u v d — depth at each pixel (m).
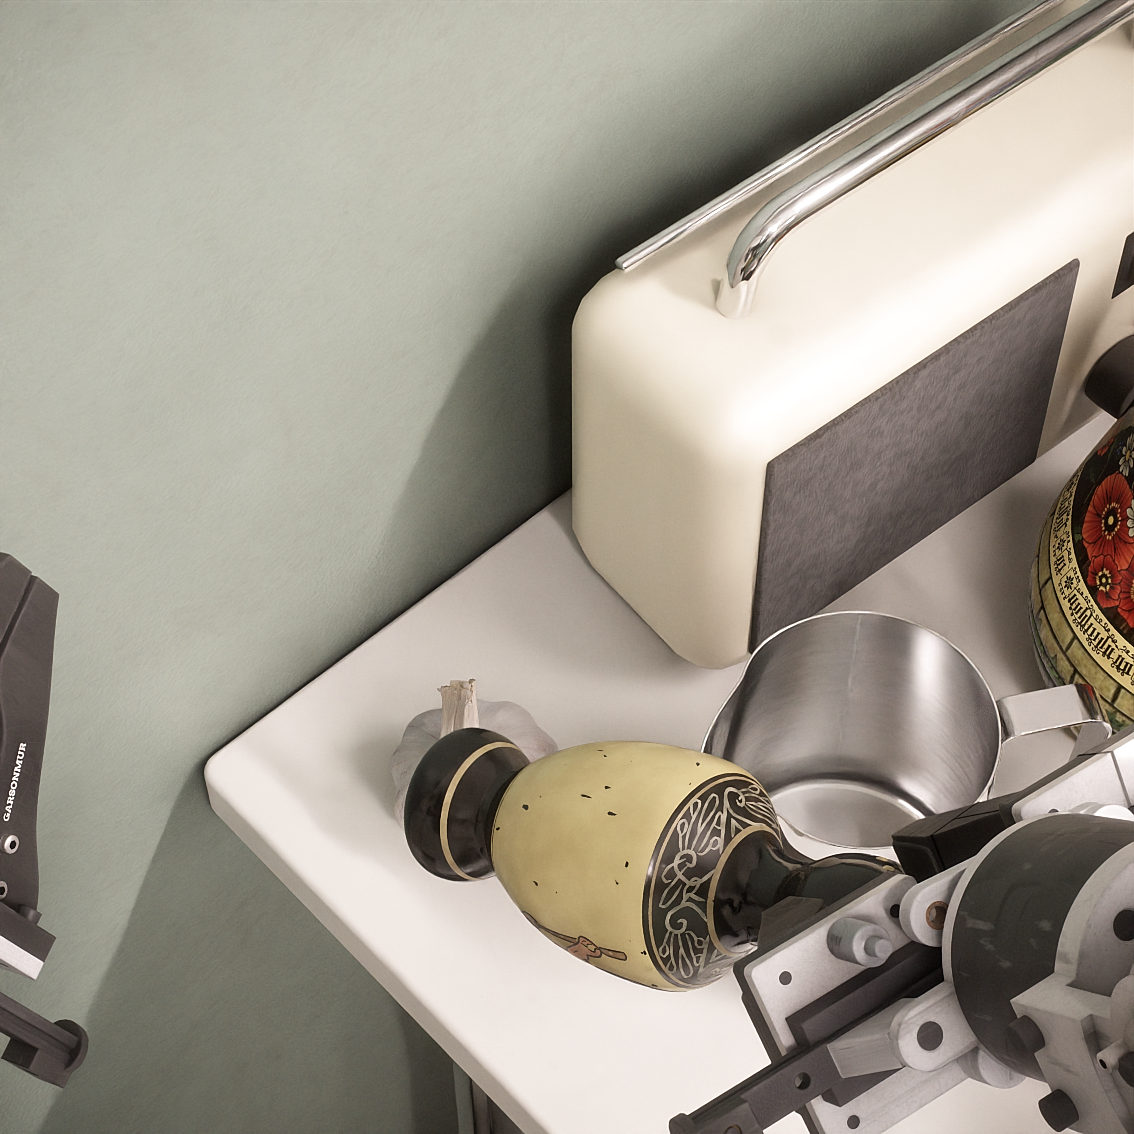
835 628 0.857
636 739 0.949
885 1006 0.582
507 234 0.873
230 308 0.793
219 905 1.031
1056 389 0.951
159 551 0.848
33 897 0.605
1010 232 0.875
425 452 0.925
